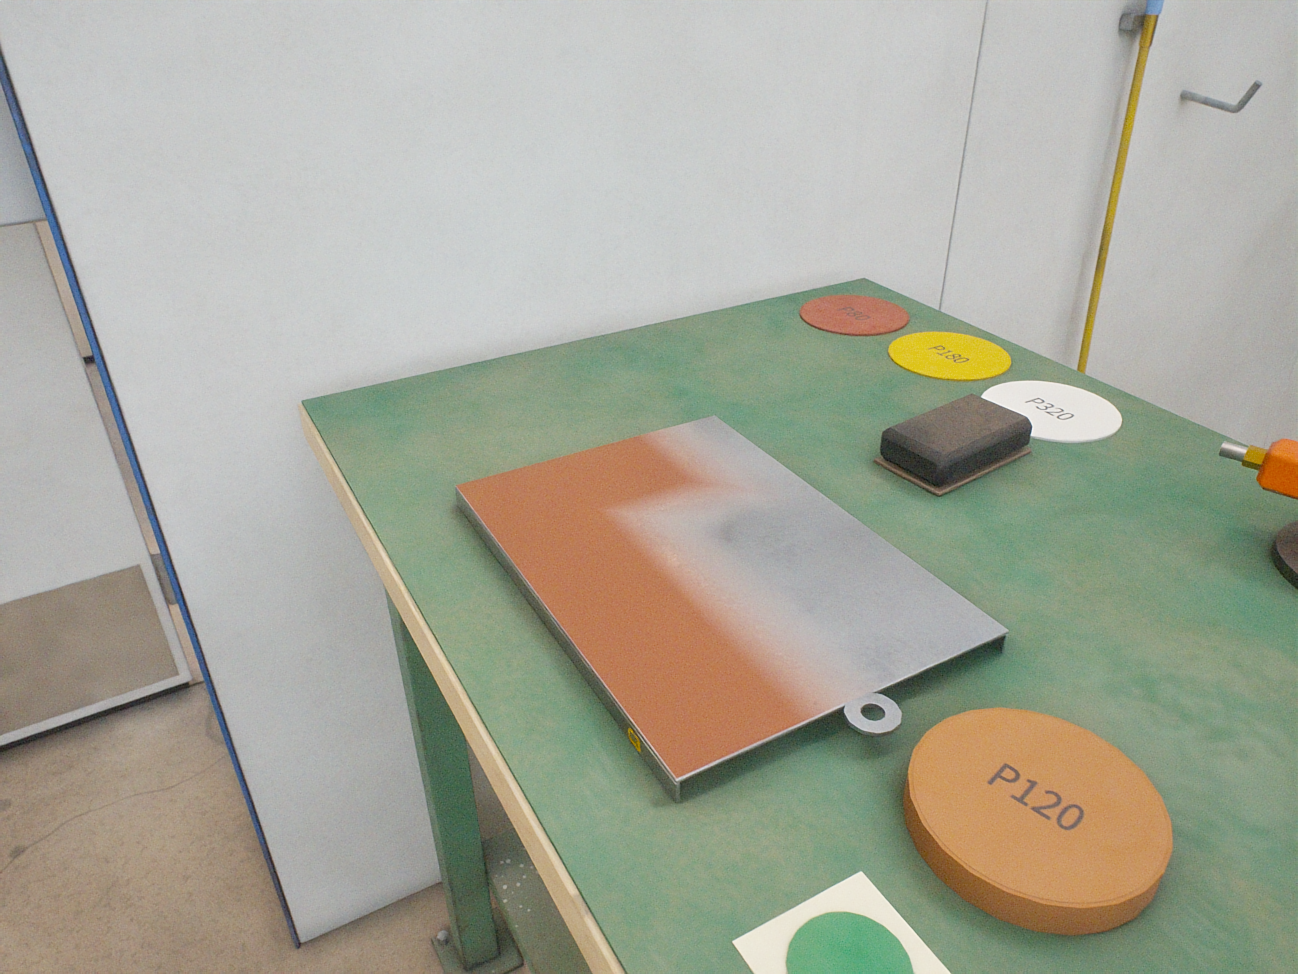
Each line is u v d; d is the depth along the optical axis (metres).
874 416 0.878
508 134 0.974
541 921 1.175
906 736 0.541
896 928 0.439
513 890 1.212
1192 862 0.469
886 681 0.554
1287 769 0.518
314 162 0.895
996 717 0.525
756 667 0.564
